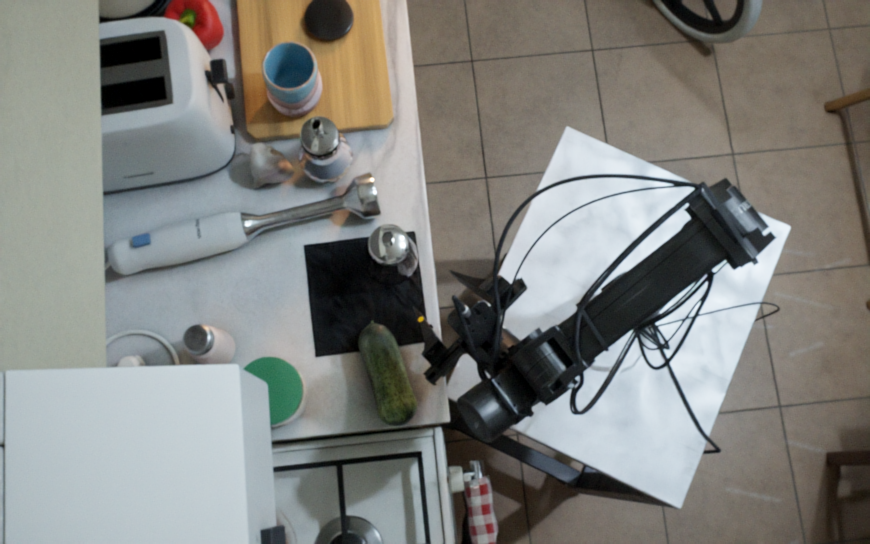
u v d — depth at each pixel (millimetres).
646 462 1227
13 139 522
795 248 2182
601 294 896
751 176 2221
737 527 2033
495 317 974
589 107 2255
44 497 343
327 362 1200
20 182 526
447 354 1053
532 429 1235
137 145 1105
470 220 2184
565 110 2252
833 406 2098
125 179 1201
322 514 1205
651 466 1226
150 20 1100
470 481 1352
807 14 2322
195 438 379
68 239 593
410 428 1255
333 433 1180
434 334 1051
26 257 524
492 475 2050
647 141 2237
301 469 1184
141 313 1211
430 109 2247
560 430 1235
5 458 339
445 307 2137
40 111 567
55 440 350
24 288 517
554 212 1304
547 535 2023
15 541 334
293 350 1203
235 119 1275
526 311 1271
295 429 1180
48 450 348
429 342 1040
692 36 2267
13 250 507
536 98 2258
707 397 1248
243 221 1191
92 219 644
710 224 852
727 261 901
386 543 1198
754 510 2042
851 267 2175
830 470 2065
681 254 866
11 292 499
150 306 1213
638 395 1247
